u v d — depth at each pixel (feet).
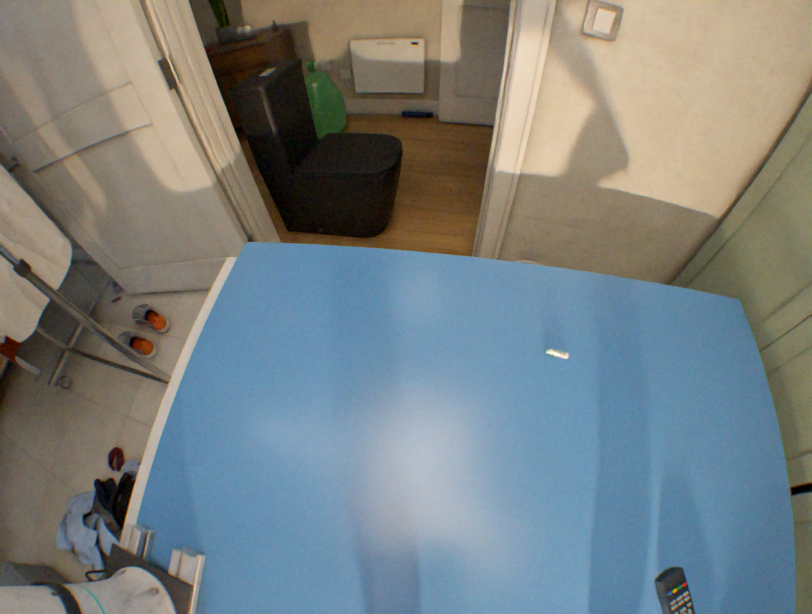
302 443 1.660
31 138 2.226
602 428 1.637
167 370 4.393
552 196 3.249
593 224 3.434
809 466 1.369
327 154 4.629
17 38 1.283
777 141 1.834
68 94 2.013
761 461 1.391
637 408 1.678
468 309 2.065
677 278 3.629
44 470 3.396
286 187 4.767
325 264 2.290
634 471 1.494
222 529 1.405
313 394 1.803
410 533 1.420
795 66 1.228
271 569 1.314
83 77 1.930
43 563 2.608
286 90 3.814
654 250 3.512
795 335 1.743
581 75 2.111
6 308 1.869
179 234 4.037
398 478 1.563
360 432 1.690
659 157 2.509
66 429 3.805
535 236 3.790
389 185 4.677
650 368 1.802
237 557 1.334
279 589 1.263
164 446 1.625
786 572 0.976
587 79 2.124
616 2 1.527
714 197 2.634
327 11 5.831
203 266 4.615
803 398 1.590
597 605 1.155
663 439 1.566
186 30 2.235
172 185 3.318
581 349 1.894
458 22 5.556
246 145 7.732
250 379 1.853
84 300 5.223
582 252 3.843
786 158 1.725
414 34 6.206
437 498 1.506
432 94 7.530
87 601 0.696
